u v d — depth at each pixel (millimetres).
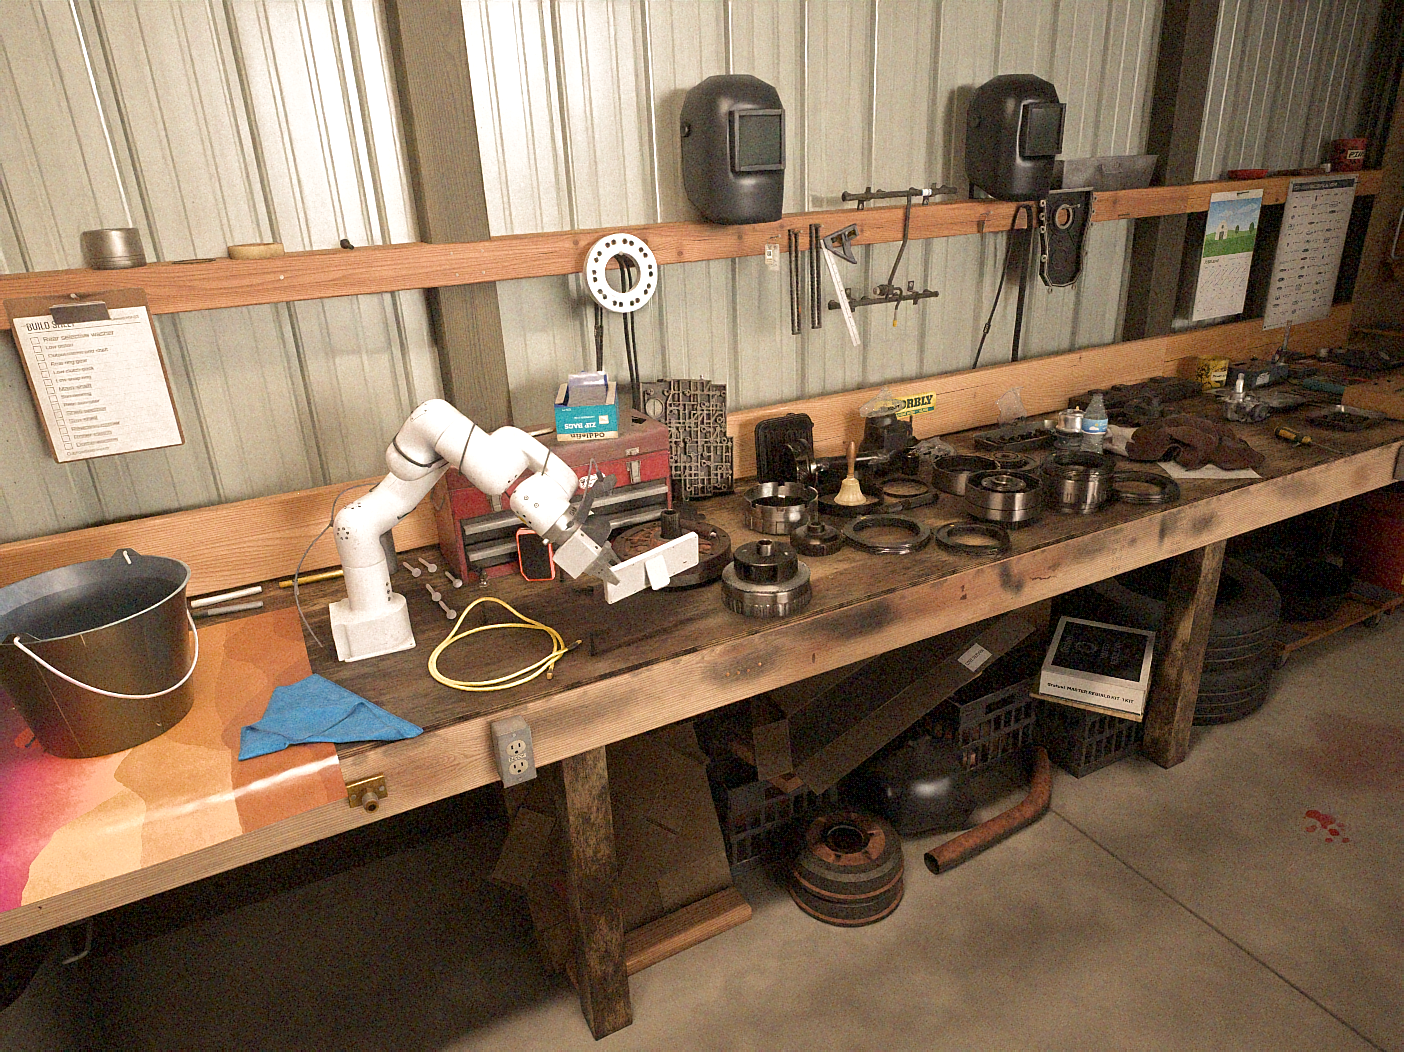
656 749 2336
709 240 2321
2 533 1929
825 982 2121
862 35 2489
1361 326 3817
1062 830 2555
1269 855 2434
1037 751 2794
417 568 2076
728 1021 2036
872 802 2541
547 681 1638
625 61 2218
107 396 1815
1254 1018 1989
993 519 2174
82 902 1351
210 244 1939
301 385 2127
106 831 1321
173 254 1914
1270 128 3391
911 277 2824
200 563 2001
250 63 1872
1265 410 2856
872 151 2624
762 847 2452
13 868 1270
